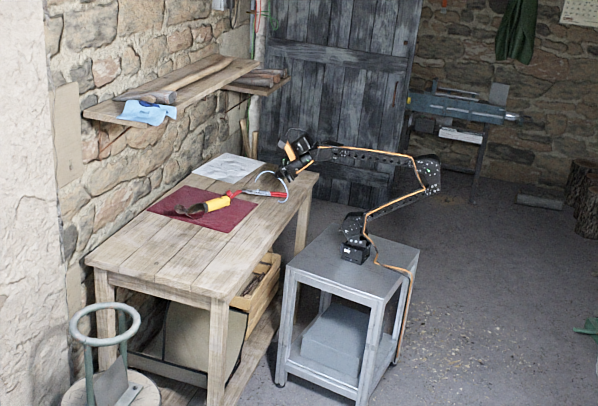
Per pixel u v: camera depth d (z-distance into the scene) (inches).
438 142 203.62
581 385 113.67
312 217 165.74
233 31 114.09
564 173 195.25
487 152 200.10
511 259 154.53
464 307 133.33
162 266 78.93
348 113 163.30
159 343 99.27
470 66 191.71
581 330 124.65
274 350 114.88
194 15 97.93
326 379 100.99
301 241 114.74
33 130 66.21
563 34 180.90
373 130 163.00
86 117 74.12
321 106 164.78
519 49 179.30
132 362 89.13
